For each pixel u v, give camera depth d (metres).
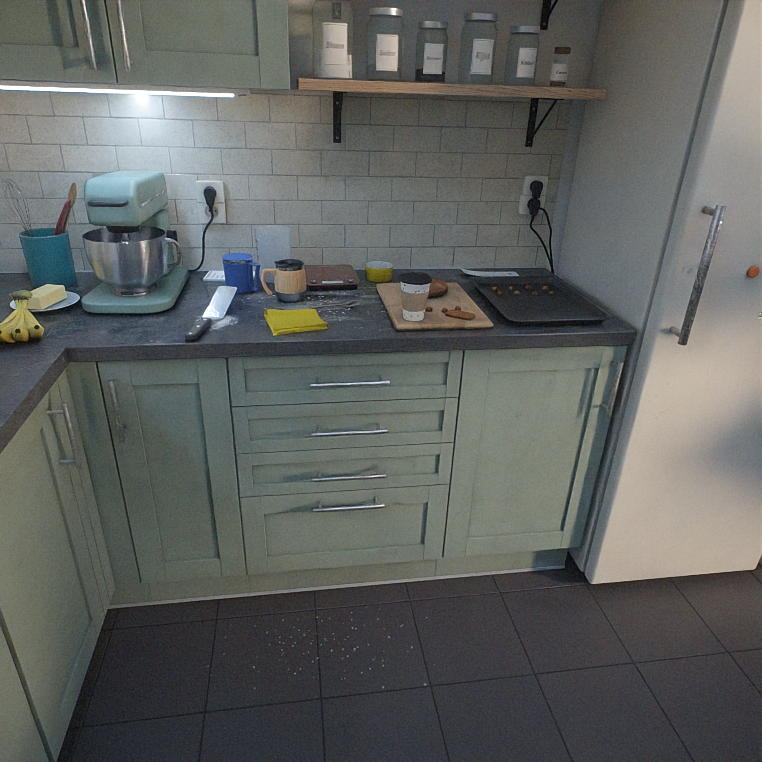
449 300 1.675
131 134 1.716
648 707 1.582
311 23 1.665
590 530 1.894
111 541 1.631
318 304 1.664
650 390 1.596
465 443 1.658
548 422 1.678
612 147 1.682
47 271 1.679
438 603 1.876
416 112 1.802
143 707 1.537
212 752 1.440
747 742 1.506
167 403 1.478
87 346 1.356
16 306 1.418
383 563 1.904
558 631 1.794
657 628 1.817
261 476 1.617
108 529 1.612
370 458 1.643
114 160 1.740
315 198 1.872
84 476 1.487
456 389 1.574
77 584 1.436
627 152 1.610
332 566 1.791
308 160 1.818
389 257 1.993
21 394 1.142
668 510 1.809
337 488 1.663
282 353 1.433
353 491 1.676
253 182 1.823
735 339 1.561
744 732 1.529
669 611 1.878
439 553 1.832
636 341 1.601
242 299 1.681
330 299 1.706
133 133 1.716
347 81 1.534
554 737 1.500
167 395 1.469
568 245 1.967
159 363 1.420
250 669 1.645
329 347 1.444
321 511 1.636
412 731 1.502
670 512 1.814
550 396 1.639
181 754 1.433
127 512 1.611
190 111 1.712
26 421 1.179
